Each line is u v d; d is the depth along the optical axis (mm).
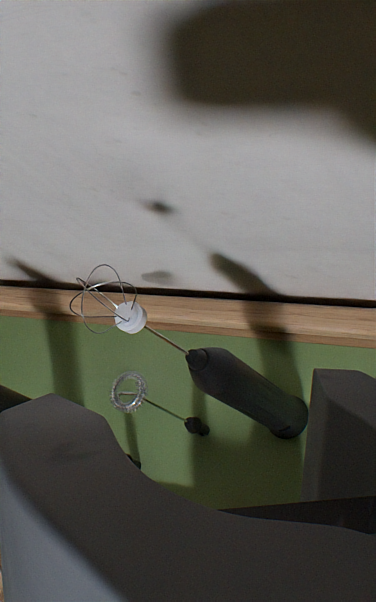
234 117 422
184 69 393
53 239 678
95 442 190
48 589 167
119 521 162
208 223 562
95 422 201
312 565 150
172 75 400
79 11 370
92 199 574
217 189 507
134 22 368
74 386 751
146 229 602
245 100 404
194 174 496
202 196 523
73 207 598
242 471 635
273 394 581
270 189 489
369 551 154
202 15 350
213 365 526
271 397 578
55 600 165
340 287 612
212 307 683
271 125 420
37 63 422
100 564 151
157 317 712
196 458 659
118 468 178
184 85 406
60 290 780
